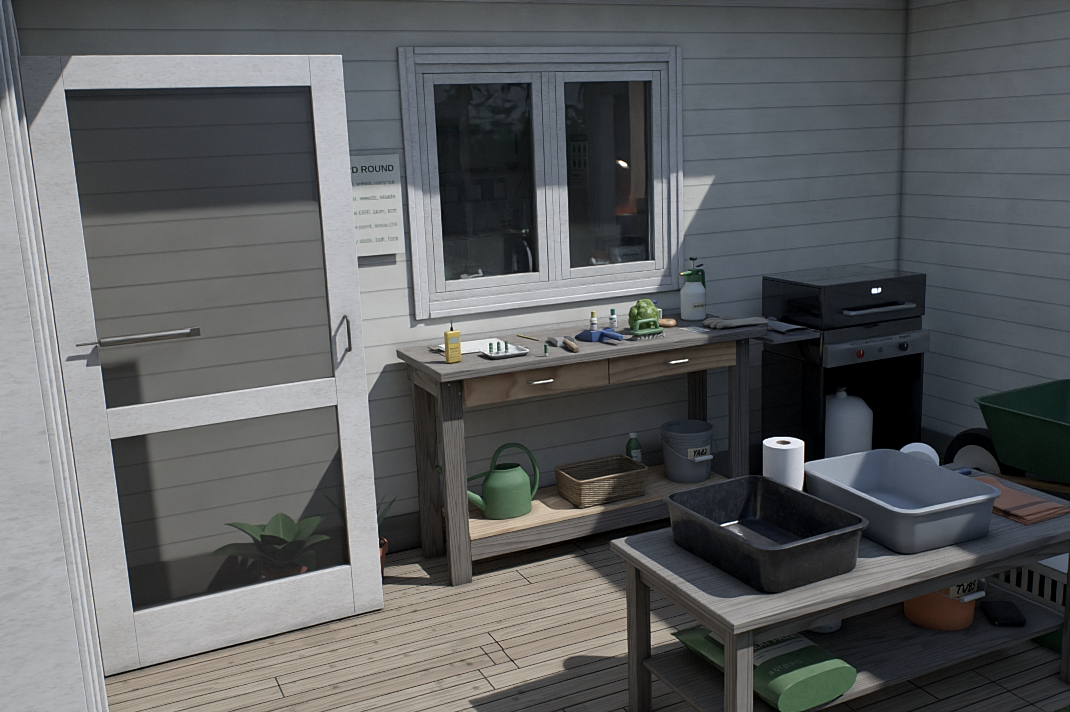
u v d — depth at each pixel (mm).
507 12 4291
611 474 4634
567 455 4789
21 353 1305
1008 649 3448
